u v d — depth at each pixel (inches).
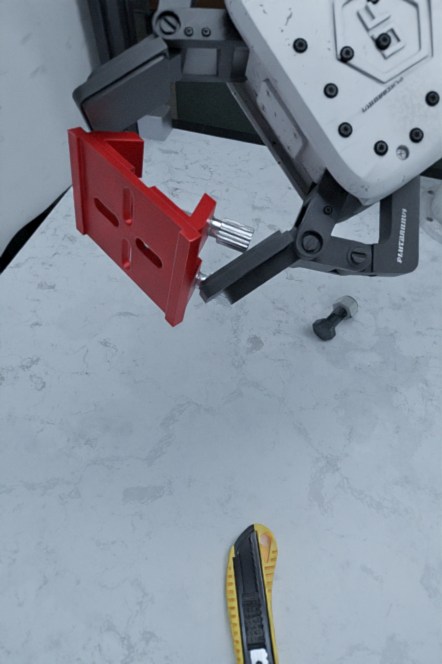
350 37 5.97
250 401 15.64
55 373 16.14
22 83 17.47
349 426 15.16
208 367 16.40
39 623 11.79
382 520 13.44
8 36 16.18
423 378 16.30
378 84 5.97
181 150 24.24
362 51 5.98
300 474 14.19
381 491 13.93
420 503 13.74
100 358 16.54
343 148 5.94
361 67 5.94
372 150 5.99
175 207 6.17
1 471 14.08
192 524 13.27
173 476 14.08
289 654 11.51
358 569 12.66
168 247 6.39
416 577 12.57
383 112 5.99
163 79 6.74
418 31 6.05
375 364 16.61
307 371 16.38
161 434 14.88
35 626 11.75
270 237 6.39
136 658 11.40
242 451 14.59
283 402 15.64
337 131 5.93
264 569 12.25
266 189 22.44
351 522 13.39
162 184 22.52
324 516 13.47
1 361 16.39
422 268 19.49
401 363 16.65
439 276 19.23
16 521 13.23
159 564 12.65
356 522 13.39
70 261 19.35
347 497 13.81
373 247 6.87
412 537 13.18
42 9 17.79
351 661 11.45
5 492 13.71
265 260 6.42
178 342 17.02
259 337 17.22
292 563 12.72
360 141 5.97
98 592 12.22
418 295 18.59
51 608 11.99
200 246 6.52
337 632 11.80
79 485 13.87
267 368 16.42
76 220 8.06
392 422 15.28
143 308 17.93
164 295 7.22
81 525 13.20
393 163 6.04
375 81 6.00
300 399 15.72
